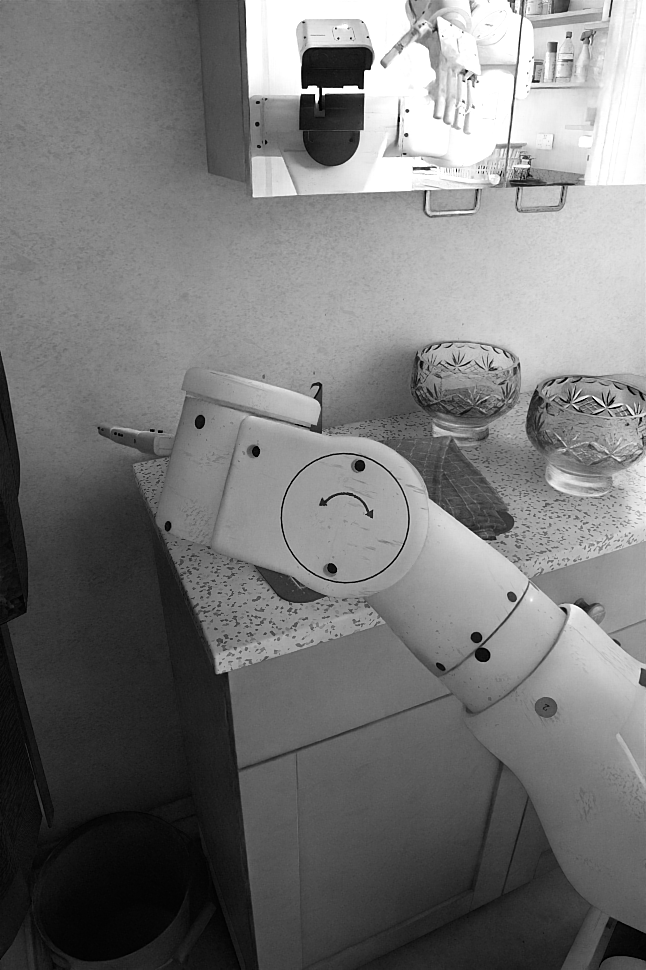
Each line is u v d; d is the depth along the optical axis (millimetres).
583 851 330
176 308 845
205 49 706
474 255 990
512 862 1074
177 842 1078
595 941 803
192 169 777
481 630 342
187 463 373
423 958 1125
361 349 983
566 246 1052
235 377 362
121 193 758
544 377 1159
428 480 786
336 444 336
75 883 1095
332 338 956
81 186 737
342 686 691
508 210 978
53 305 782
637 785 312
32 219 732
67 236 755
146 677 1096
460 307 1021
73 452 874
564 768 334
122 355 843
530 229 1009
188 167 775
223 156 721
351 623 636
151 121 736
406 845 915
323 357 963
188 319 857
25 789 656
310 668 659
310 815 786
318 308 925
